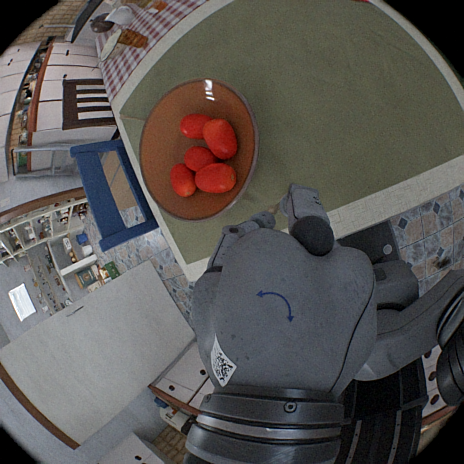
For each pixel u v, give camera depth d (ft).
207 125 0.744
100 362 3.491
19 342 1.784
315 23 0.367
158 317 5.624
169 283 6.123
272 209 0.658
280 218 1.012
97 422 2.273
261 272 0.191
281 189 0.950
